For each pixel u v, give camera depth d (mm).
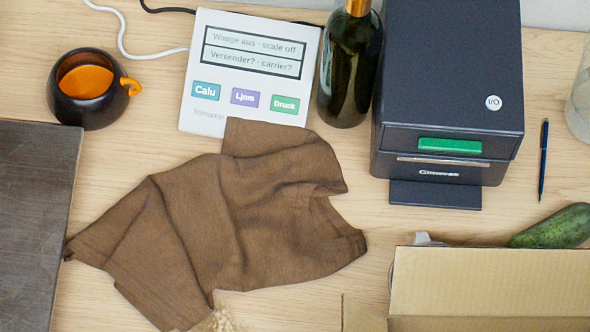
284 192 1541
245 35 1592
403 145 1492
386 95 1471
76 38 1683
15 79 1641
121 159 1581
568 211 1518
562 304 1323
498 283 1308
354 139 1615
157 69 1662
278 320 1466
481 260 1295
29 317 1401
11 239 1456
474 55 1509
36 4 1712
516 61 1507
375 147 1504
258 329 1458
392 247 1529
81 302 1465
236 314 1468
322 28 1707
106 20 1703
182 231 1518
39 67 1654
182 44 1687
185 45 1686
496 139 1464
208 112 1601
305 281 1489
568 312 1328
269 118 1596
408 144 1489
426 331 1372
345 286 1496
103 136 1599
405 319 1336
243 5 1729
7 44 1672
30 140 1536
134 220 1505
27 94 1628
